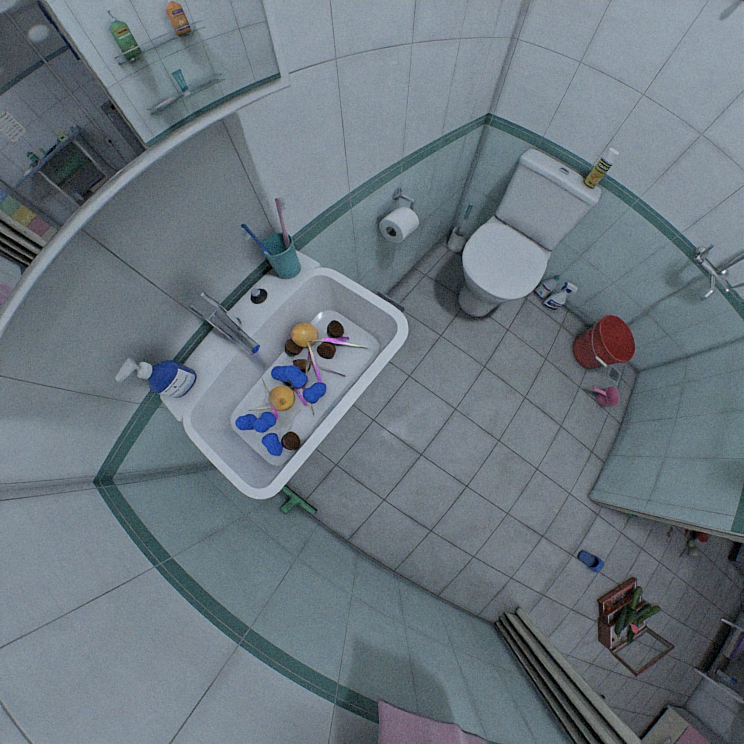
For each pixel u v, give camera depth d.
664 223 0.633
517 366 1.347
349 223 0.694
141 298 0.333
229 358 0.507
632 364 1.327
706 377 0.761
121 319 0.319
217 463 0.452
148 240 0.283
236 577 0.505
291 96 0.275
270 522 0.879
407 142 0.587
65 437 0.304
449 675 0.492
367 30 0.236
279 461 0.570
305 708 0.250
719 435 0.579
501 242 1.021
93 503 0.363
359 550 1.119
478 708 0.372
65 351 0.251
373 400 1.313
